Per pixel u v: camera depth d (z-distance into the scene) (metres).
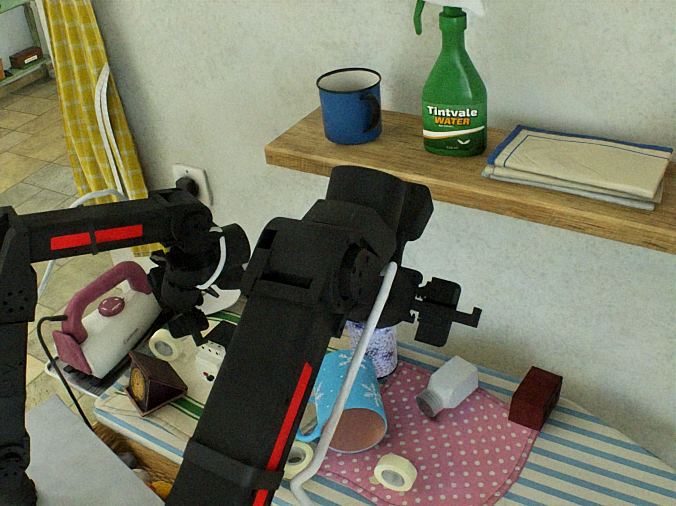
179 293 1.018
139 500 0.980
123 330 1.237
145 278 1.293
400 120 1.004
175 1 1.142
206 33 1.146
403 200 0.626
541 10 0.836
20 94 5.089
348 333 1.119
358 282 0.490
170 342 1.184
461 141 0.881
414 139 0.950
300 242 0.481
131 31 1.236
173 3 1.147
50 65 5.399
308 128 1.011
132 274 1.263
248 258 1.030
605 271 0.989
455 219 1.085
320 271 0.466
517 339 1.149
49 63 5.389
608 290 1.003
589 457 0.956
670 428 1.073
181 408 1.117
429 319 0.640
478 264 1.109
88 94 1.332
